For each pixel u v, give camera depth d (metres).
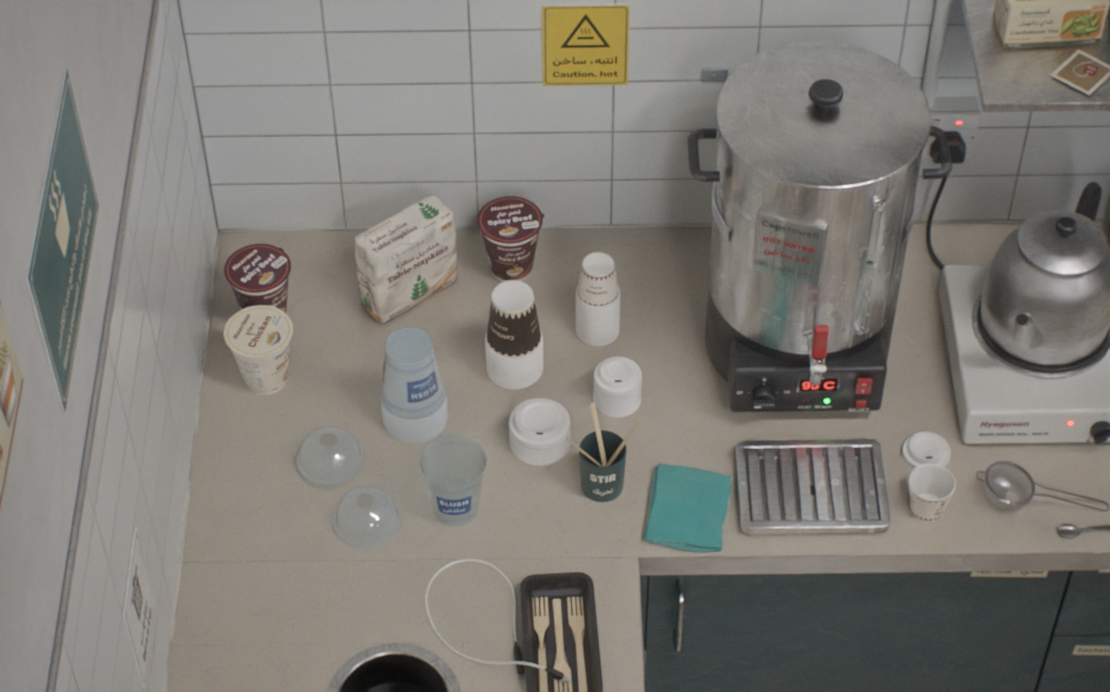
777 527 3.060
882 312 3.095
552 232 3.444
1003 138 3.316
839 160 2.859
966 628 3.254
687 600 3.192
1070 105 2.902
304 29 3.140
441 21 3.131
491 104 3.253
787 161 2.862
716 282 3.120
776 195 2.881
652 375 3.261
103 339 2.566
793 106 2.913
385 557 3.059
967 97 3.249
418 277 3.300
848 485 3.104
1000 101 2.903
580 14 3.122
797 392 3.140
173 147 3.049
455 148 3.321
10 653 2.123
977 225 3.447
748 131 2.897
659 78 3.218
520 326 3.155
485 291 3.367
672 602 3.196
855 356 3.118
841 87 2.898
